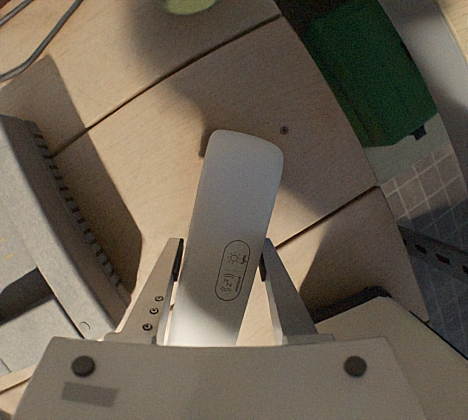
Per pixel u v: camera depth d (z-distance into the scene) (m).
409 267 0.231
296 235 0.227
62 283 0.169
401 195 1.097
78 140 0.202
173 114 0.202
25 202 0.158
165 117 0.202
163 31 0.189
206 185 0.135
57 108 0.197
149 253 0.220
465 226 1.135
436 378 0.118
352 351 0.071
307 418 0.055
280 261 0.145
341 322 0.199
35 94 0.193
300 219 0.219
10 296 0.201
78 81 0.194
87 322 0.174
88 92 0.196
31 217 0.160
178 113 0.202
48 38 0.181
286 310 0.111
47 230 0.162
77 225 0.195
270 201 0.139
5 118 0.154
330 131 0.207
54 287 0.169
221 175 0.133
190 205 0.215
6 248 0.194
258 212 0.138
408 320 0.169
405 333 0.159
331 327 0.199
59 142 0.202
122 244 0.218
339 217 0.220
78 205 0.212
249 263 0.143
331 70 0.395
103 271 0.201
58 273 0.168
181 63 0.195
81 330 0.175
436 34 0.124
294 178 0.213
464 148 0.155
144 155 0.207
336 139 0.208
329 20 0.349
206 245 0.139
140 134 0.204
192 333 0.148
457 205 1.114
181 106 0.201
